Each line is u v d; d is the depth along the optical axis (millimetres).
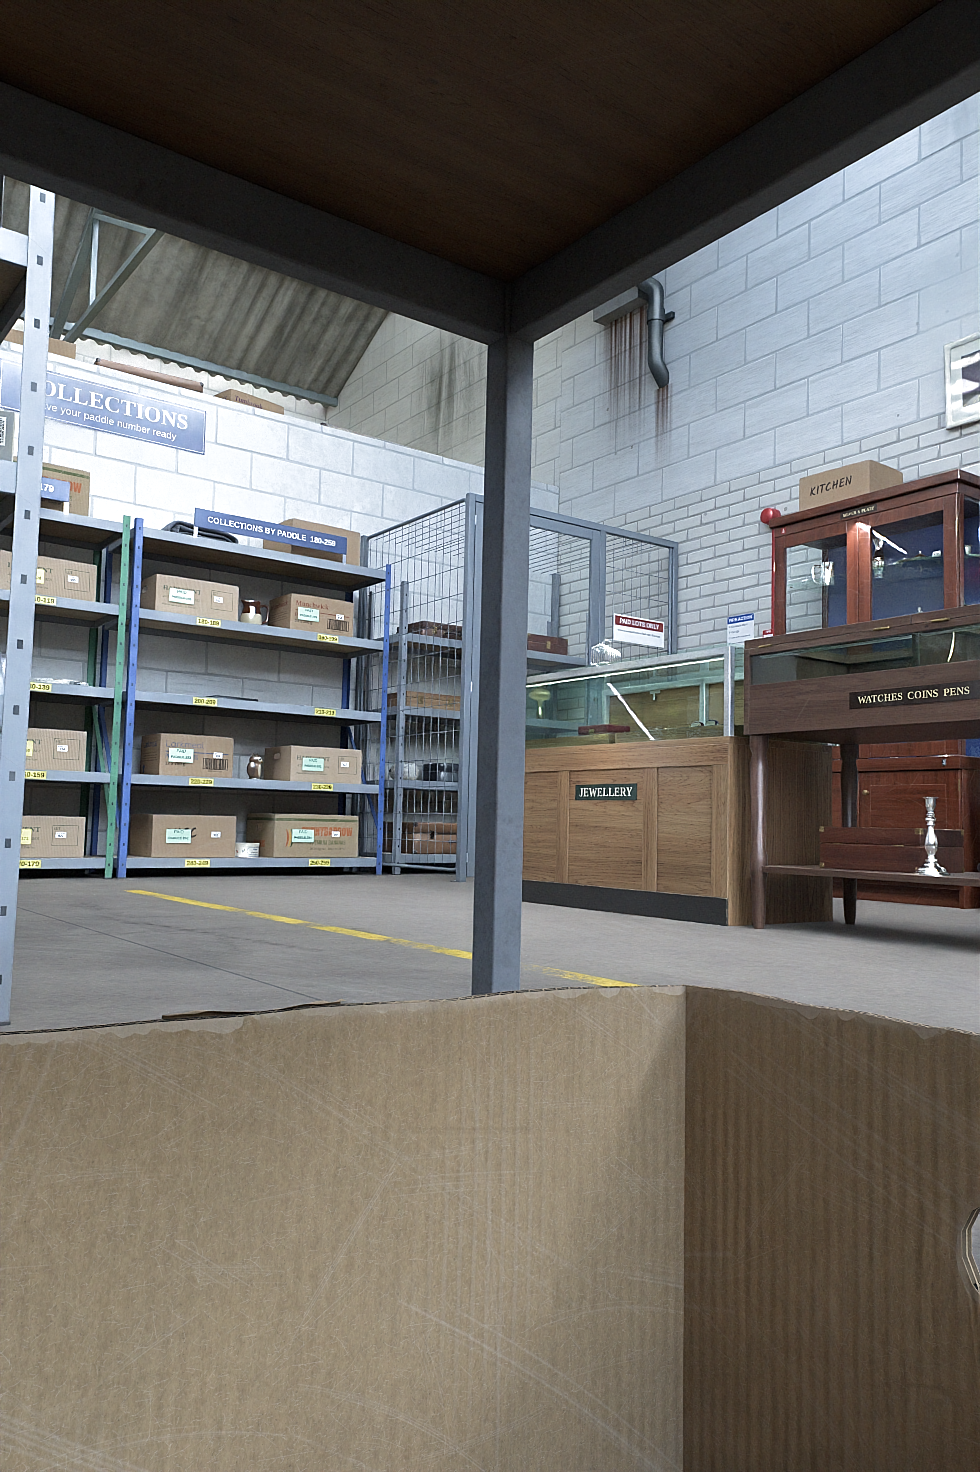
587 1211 485
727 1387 488
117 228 8725
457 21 529
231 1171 400
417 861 6473
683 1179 517
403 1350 434
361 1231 426
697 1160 511
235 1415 397
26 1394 361
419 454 7180
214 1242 396
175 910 3637
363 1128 429
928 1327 409
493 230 709
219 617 5829
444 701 6721
